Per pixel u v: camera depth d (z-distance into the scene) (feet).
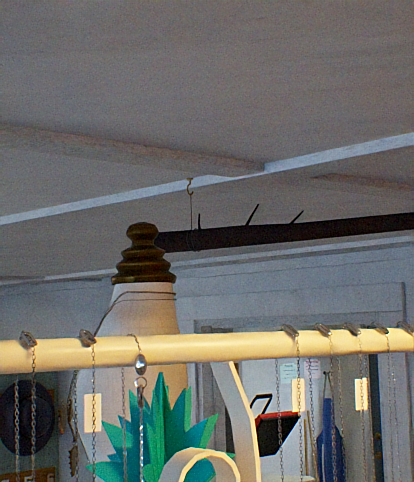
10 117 3.636
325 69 3.096
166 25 2.605
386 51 2.921
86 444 3.475
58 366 1.318
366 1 2.470
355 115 3.780
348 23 2.641
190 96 3.390
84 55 2.860
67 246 8.936
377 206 6.662
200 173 4.767
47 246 8.876
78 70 3.019
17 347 1.281
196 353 1.450
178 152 4.375
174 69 3.038
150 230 3.648
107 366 1.369
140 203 5.728
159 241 5.164
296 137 4.173
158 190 5.385
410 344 1.730
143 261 3.588
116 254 9.998
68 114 3.611
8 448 13.859
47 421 13.994
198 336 1.465
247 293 11.794
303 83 3.262
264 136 4.128
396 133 4.161
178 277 12.740
